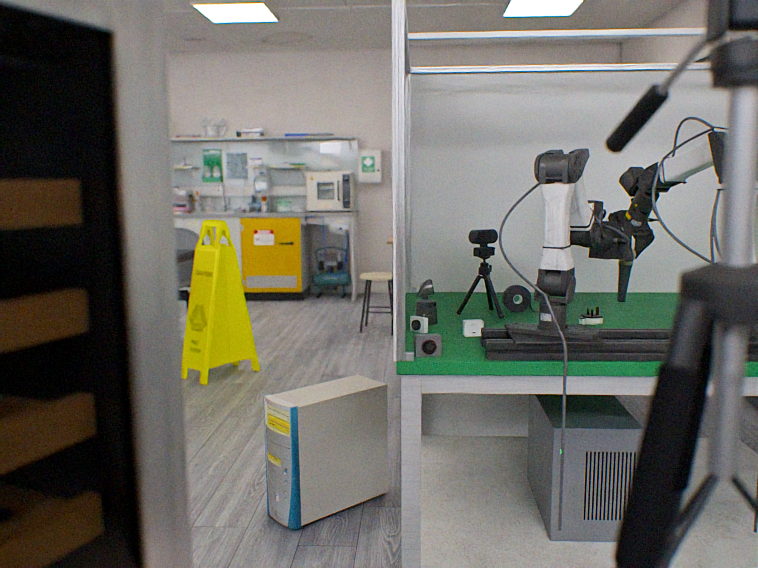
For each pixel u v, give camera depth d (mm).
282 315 6157
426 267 2482
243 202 7386
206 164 7286
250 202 7003
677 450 562
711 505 1933
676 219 2406
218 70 7212
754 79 545
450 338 1726
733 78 552
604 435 1701
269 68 7182
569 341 1478
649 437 568
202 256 4081
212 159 7332
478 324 1745
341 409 2358
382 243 7376
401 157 1443
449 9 5638
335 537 2235
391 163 7143
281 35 6552
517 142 2402
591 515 1732
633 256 1890
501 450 2358
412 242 2472
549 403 1900
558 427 1710
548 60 7025
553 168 1501
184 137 7107
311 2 5392
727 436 601
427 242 2469
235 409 3543
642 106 707
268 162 7312
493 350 1508
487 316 2015
